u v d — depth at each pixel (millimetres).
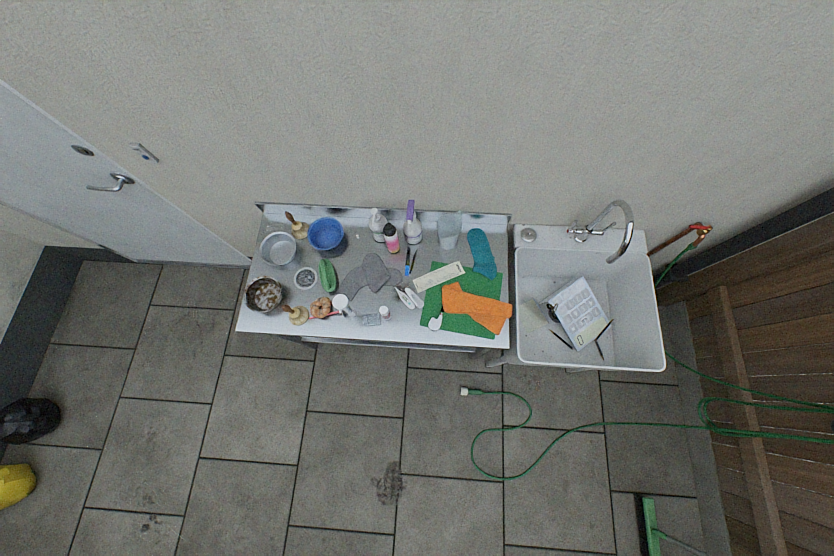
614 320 1598
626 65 745
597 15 652
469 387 2071
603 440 1961
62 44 788
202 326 2230
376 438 1992
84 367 2164
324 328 1337
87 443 2020
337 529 1857
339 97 882
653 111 858
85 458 1995
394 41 728
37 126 1088
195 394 2095
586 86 802
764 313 1553
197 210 1553
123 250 2193
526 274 1690
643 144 969
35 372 2153
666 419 1989
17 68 862
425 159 1098
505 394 2053
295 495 1909
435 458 1951
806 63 714
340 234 1463
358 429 2010
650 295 1366
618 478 1899
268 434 2013
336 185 1278
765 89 778
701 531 1811
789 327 1439
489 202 1321
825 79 745
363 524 1858
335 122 968
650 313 1359
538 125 928
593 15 653
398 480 1926
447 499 1886
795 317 1423
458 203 1343
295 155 1123
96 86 900
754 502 1506
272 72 823
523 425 1986
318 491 1913
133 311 2274
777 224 1204
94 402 2094
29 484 1895
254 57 787
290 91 874
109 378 2138
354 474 1936
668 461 1920
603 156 1028
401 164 1131
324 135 1022
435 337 1316
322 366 2130
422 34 710
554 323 1632
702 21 650
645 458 1927
